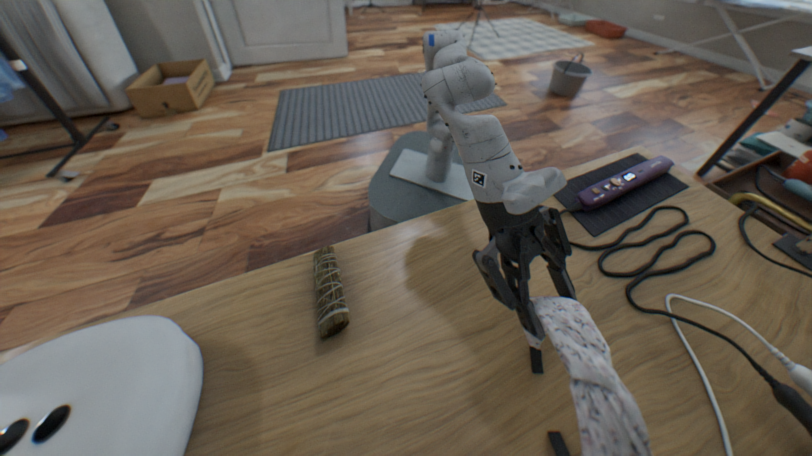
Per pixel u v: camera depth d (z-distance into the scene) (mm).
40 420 215
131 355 252
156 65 1822
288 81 2120
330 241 1019
